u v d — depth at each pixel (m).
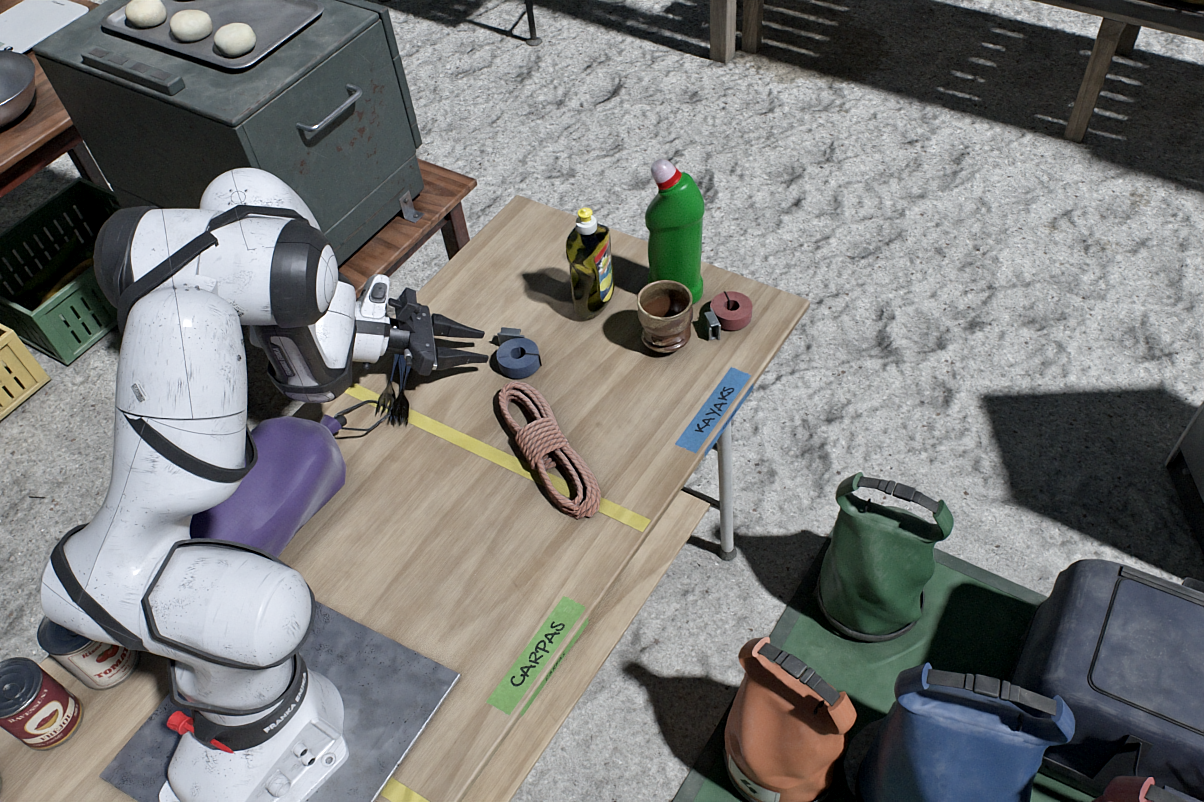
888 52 3.292
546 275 1.735
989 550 2.162
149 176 1.863
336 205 1.847
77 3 2.353
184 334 0.909
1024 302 2.589
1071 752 1.773
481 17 3.566
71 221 2.847
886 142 3.012
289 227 0.997
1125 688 1.665
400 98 1.877
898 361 2.495
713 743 1.943
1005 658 2.010
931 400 2.416
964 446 2.329
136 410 0.915
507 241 1.794
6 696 1.206
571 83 3.291
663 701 2.003
